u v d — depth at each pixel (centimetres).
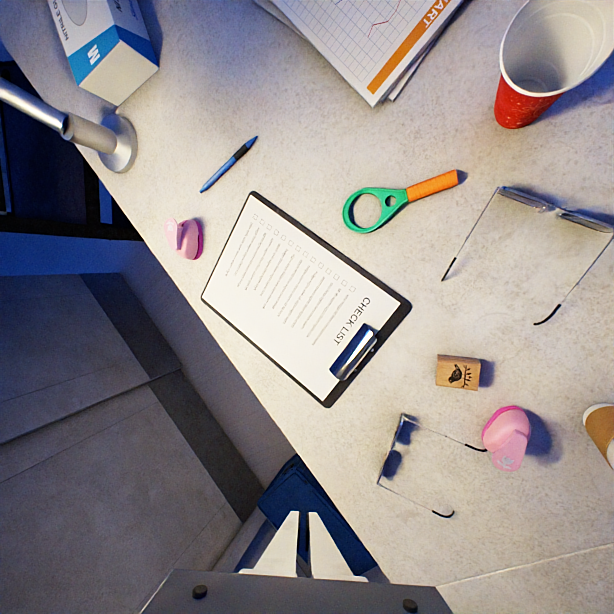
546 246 33.7
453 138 35.2
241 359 53.5
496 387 38.3
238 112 45.1
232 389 193.3
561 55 27.1
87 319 174.2
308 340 47.1
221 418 201.9
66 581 110.6
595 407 33.9
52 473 125.9
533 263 34.5
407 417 43.6
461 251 37.1
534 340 35.8
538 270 34.4
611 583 37.4
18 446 123.3
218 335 54.6
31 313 153.9
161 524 143.1
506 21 31.5
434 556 46.0
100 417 152.0
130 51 44.7
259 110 43.8
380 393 44.6
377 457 46.7
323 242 43.4
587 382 34.6
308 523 22.5
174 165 51.4
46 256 244.5
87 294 184.1
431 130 35.9
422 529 46.0
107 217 208.7
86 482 132.2
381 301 41.6
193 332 197.3
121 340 181.9
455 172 34.5
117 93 51.0
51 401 137.1
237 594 11.9
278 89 42.1
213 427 197.1
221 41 44.1
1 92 42.7
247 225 47.5
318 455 50.9
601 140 30.4
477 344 38.3
